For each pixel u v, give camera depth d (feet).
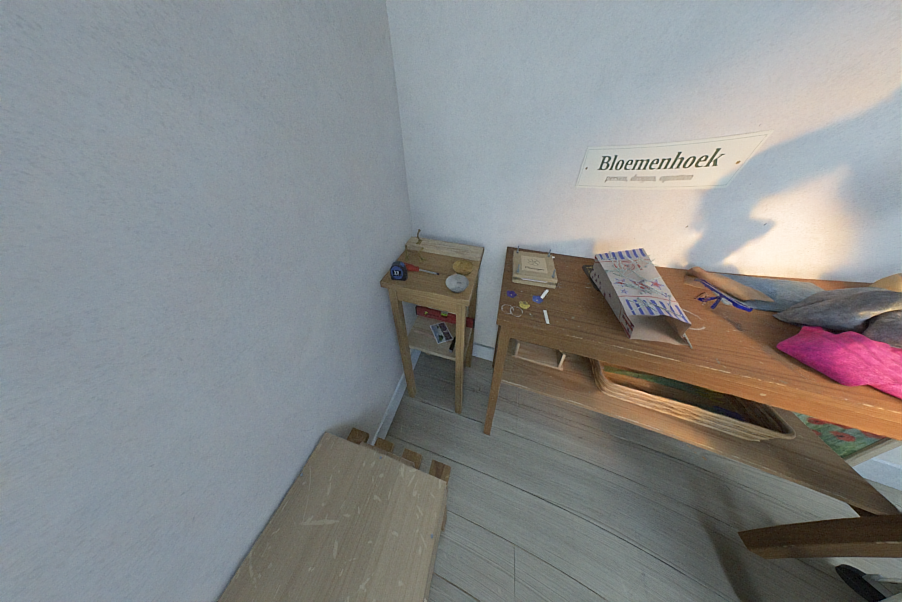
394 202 3.432
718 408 3.060
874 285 2.762
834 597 3.340
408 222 3.999
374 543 1.972
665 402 2.974
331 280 2.397
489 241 3.851
